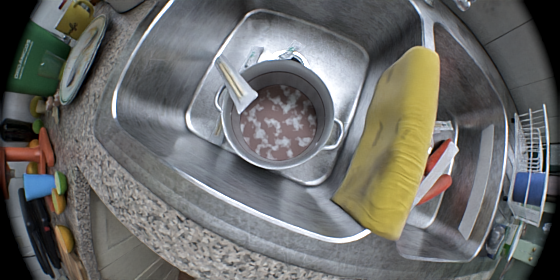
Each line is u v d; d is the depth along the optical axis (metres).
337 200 0.203
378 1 0.179
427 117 0.121
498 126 0.154
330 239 0.126
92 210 0.192
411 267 0.121
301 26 0.309
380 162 0.155
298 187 0.268
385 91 0.196
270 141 0.296
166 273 0.683
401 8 0.161
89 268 0.129
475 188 0.195
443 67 0.209
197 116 0.302
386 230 0.116
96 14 0.144
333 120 0.210
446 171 0.295
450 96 0.257
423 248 0.156
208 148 0.253
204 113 0.303
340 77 0.304
